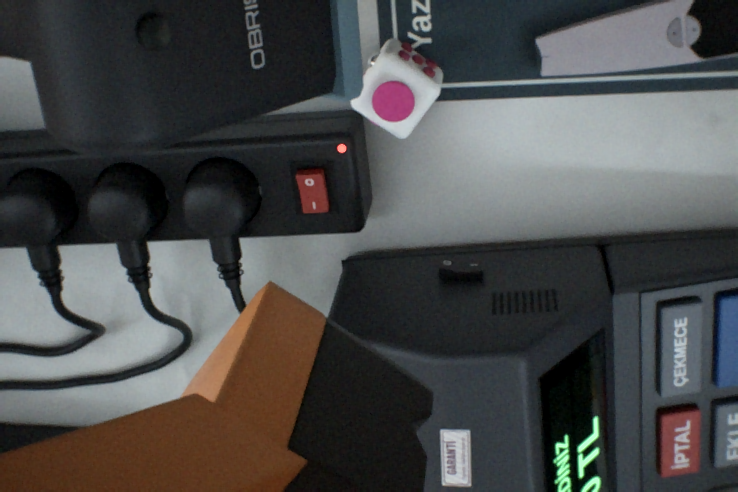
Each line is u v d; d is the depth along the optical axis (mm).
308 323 64
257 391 55
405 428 62
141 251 461
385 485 56
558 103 460
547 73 443
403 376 67
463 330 418
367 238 507
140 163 457
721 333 444
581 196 481
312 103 476
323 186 443
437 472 434
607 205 481
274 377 57
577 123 463
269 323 62
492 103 464
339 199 452
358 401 61
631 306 438
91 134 239
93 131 238
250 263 523
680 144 462
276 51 260
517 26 445
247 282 529
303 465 53
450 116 470
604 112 459
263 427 53
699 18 422
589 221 486
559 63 440
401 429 62
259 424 53
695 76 445
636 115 458
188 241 522
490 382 403
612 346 446
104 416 587
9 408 594
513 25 445
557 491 440
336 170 445
